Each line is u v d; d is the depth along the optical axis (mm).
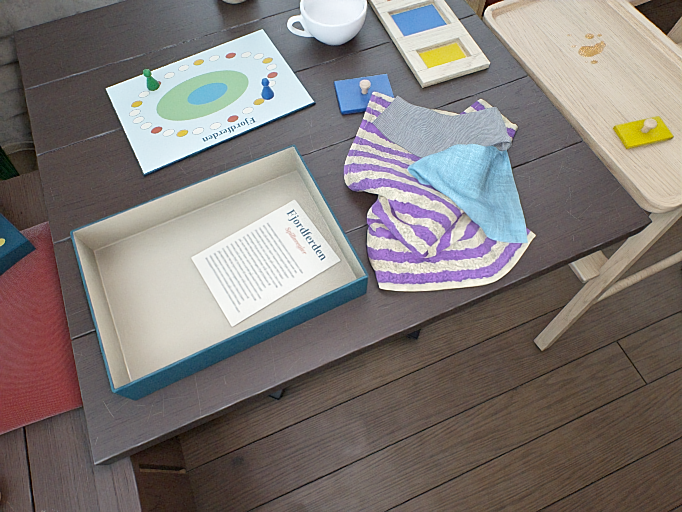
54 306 835
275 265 555
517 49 717
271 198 599
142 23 752
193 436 1184
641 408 1196
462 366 1250
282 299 538
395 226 537
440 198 555
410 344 1279
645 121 635
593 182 605
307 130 650
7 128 1360
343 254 561
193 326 526
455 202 557
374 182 561
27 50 729
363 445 1169
